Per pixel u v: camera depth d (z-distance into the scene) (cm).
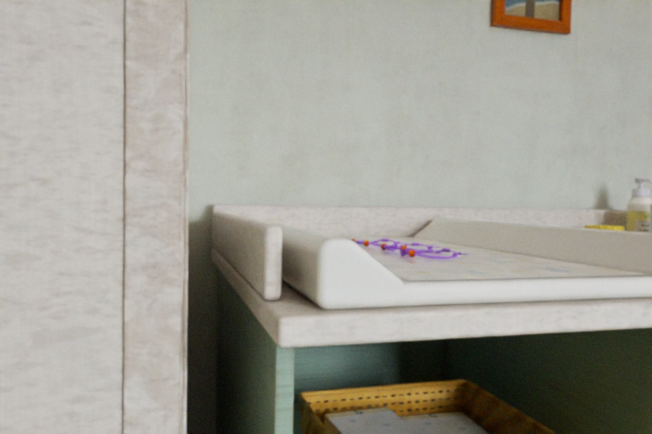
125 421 54.2
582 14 133.4
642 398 72.6
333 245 47.7
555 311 52.2
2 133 50.8
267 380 56.1
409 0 121.1
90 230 53.1
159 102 54.0
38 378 52.3
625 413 75.3
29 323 51.9
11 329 51.5
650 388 71.4
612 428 77.4
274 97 113.8
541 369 91.9
